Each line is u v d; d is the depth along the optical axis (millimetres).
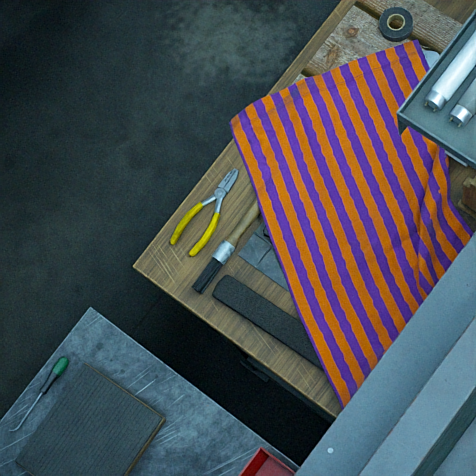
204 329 3125
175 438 2149
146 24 3374
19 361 3173
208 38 3336
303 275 2220
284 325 2197
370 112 2294
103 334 2217
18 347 3183
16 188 3301
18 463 2150
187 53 3333
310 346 2181
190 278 2263
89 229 3240
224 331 2228
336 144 2286
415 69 2281
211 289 2252
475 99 1574
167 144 3272
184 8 3370
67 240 3241
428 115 1603
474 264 1828
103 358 2205
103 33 3385
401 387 1796
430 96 1585
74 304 3192
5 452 2186
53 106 3349
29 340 3184
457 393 1504
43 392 2192
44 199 3281
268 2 3338
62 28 3407
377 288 2187
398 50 2315
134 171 3265
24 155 3323
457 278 1826
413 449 1494
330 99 2302
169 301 3157
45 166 3306
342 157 2279
